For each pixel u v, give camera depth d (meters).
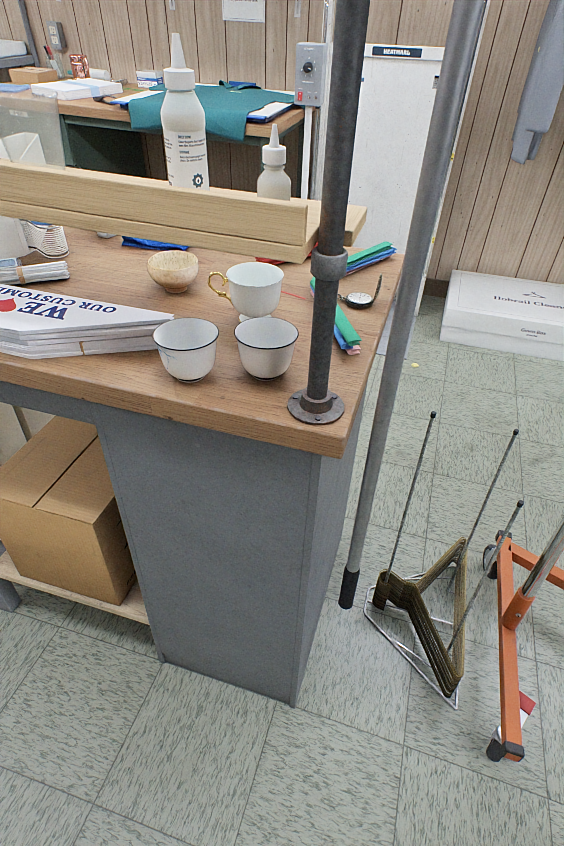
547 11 1.969
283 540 0.831
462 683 1.292
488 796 1.117
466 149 2.474
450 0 2.175
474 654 1.349
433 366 2.388
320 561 1.042
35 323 0.729
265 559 0.881
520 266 2.720
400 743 1.186
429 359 2.433
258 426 0.661
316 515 0.783
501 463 1.143
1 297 0.784
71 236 1.099
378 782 1.128
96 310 0.764
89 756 1.151
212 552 0.918
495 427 2.060
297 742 1.180
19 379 0.747
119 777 1.122
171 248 1.057
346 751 1.170
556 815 1.098
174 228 0.527
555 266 2.671
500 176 2.498
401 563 1.554
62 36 2.697
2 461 1.447
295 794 1.107
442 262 2.824
